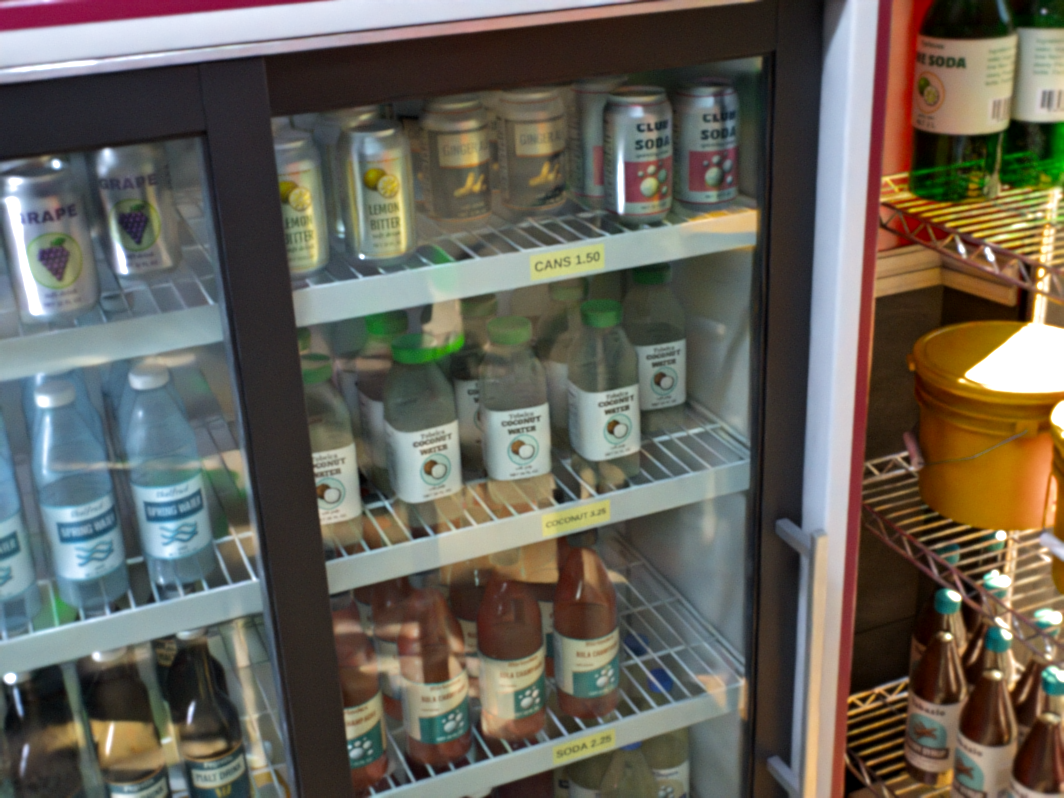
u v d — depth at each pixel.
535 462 1.337
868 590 2.264
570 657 1.459
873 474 2.171
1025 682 1.748
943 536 2.225
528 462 1.335
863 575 2.246
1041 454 1.649
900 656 2.355
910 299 2.068
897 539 2.247
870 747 2.412
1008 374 1.648
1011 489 1.672
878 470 2.174
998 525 1.699
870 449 2.149
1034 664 1.738
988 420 1.641
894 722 2.413
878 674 2.350
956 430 1.676
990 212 1.973
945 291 2.084
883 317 2.060
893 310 2.062
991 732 1.711
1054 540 1.534
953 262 2.024
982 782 1.742
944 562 1.639
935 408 1.698
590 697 1.475
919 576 2.297
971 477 1.686
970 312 2.053
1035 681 1.737
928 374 1.676
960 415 1.663
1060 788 1.630
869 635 2.305
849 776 2.419
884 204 1.608
